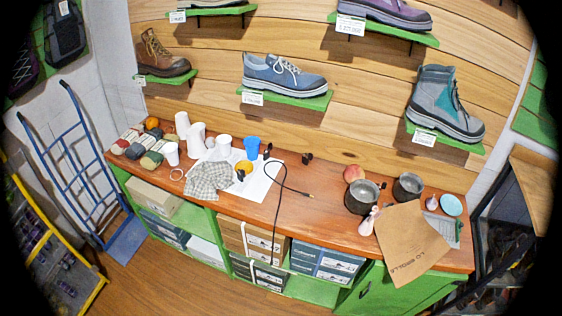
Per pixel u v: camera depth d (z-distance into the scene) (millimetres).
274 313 1219
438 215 782
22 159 831
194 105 1133
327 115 922
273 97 800
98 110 1391
